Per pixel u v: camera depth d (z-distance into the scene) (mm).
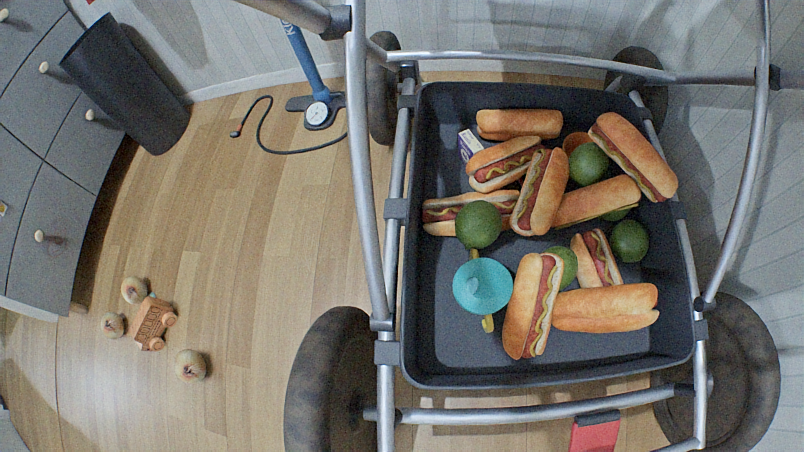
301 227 620
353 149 242
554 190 416
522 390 501
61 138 381
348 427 318
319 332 301
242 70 727
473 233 391
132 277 501
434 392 500
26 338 389
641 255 425
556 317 398
